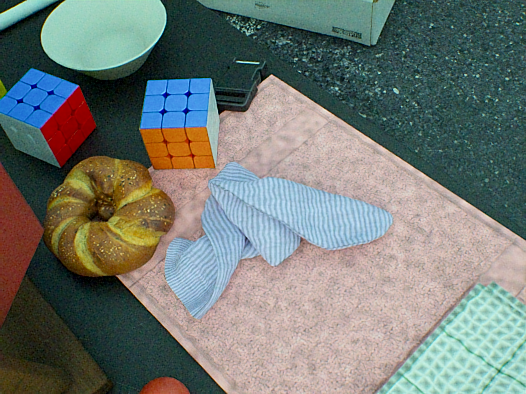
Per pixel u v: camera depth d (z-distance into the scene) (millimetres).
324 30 1720
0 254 368
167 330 496
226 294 504
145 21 670
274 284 505
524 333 455
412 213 530
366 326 479
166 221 519
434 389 441
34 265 540
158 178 573
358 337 475
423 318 479
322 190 550
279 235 501
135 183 529
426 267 501
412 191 542
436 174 555
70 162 598
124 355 488
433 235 517
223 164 575
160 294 509
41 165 599
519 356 443
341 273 505
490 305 471
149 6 663
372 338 474
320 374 462
